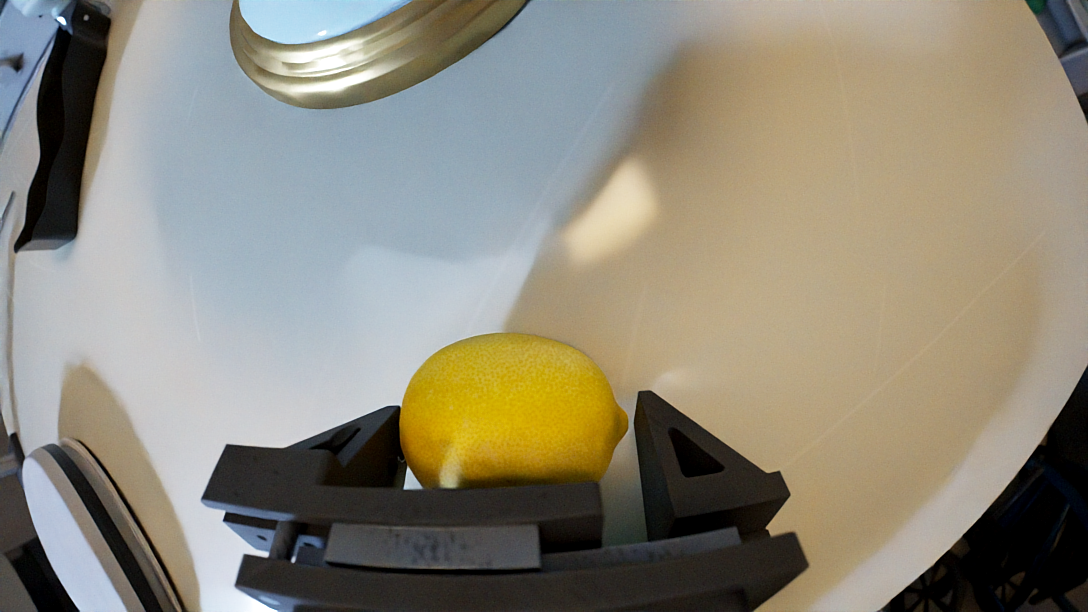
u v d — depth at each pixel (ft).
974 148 0.477
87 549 0.389
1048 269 0.483
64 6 0.310
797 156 0.491
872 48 0.474
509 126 0.498
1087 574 1.328
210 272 0.519
